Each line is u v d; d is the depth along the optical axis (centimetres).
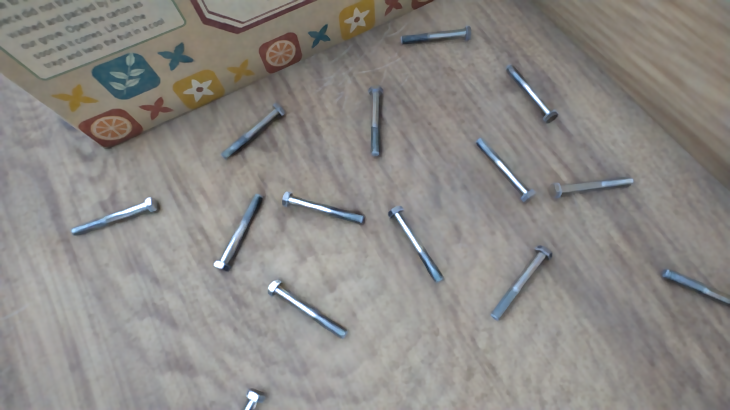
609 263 37.4
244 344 35.6
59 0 29.8
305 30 43.1
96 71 35.4
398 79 45.4
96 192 41.2
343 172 41.4
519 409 33.2
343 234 39.0
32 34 30.8
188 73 40.2
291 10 40.1
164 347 35.6
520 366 34.4
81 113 38.0
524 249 38.1
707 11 33.6
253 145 42.8
